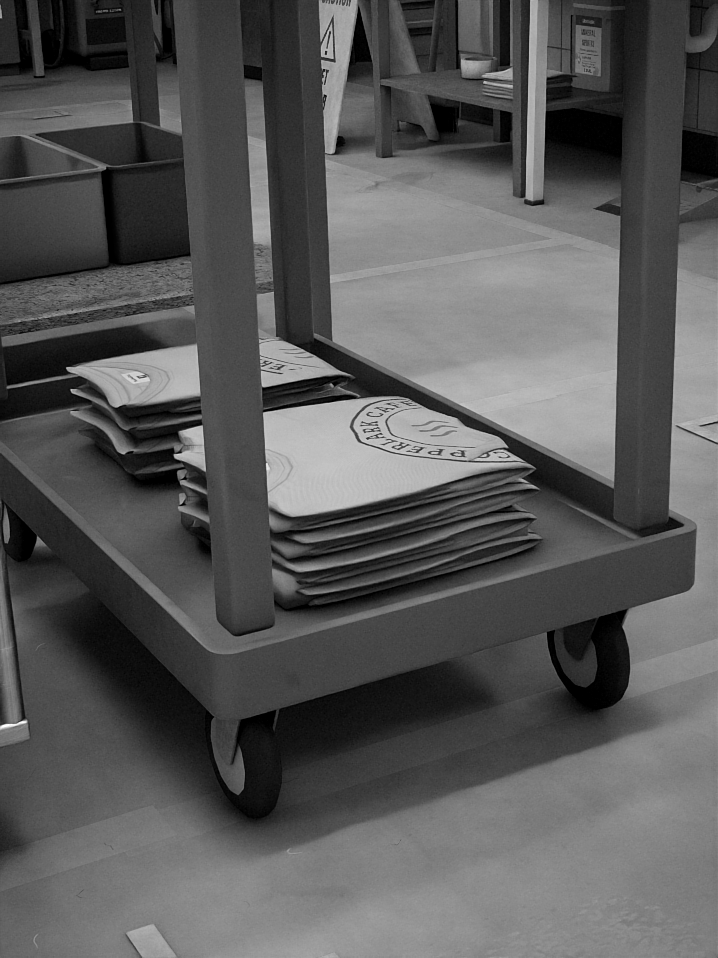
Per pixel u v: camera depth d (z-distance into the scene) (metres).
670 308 1.485
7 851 1.472
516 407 2.571
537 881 1.405
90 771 1.597
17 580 2.021
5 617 1.368
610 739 1.621
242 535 1.341
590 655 1.639
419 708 1.691
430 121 4.823
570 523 1.680
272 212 2.108
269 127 2.067
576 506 1.718
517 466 1.577
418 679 1.750
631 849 1.445
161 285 2.546
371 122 5.218
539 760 1.589
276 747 1.459
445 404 1.923
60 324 2.406
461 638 1.457
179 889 1.411
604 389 2.640
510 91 4.104
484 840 1.465
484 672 1.759
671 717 1.657
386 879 1.415
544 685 1.728
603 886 1.395
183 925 1.364
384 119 4.592
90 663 1.809
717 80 4.137
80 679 1.774
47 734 1.666
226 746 1.480
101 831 1.497
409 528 1.545
